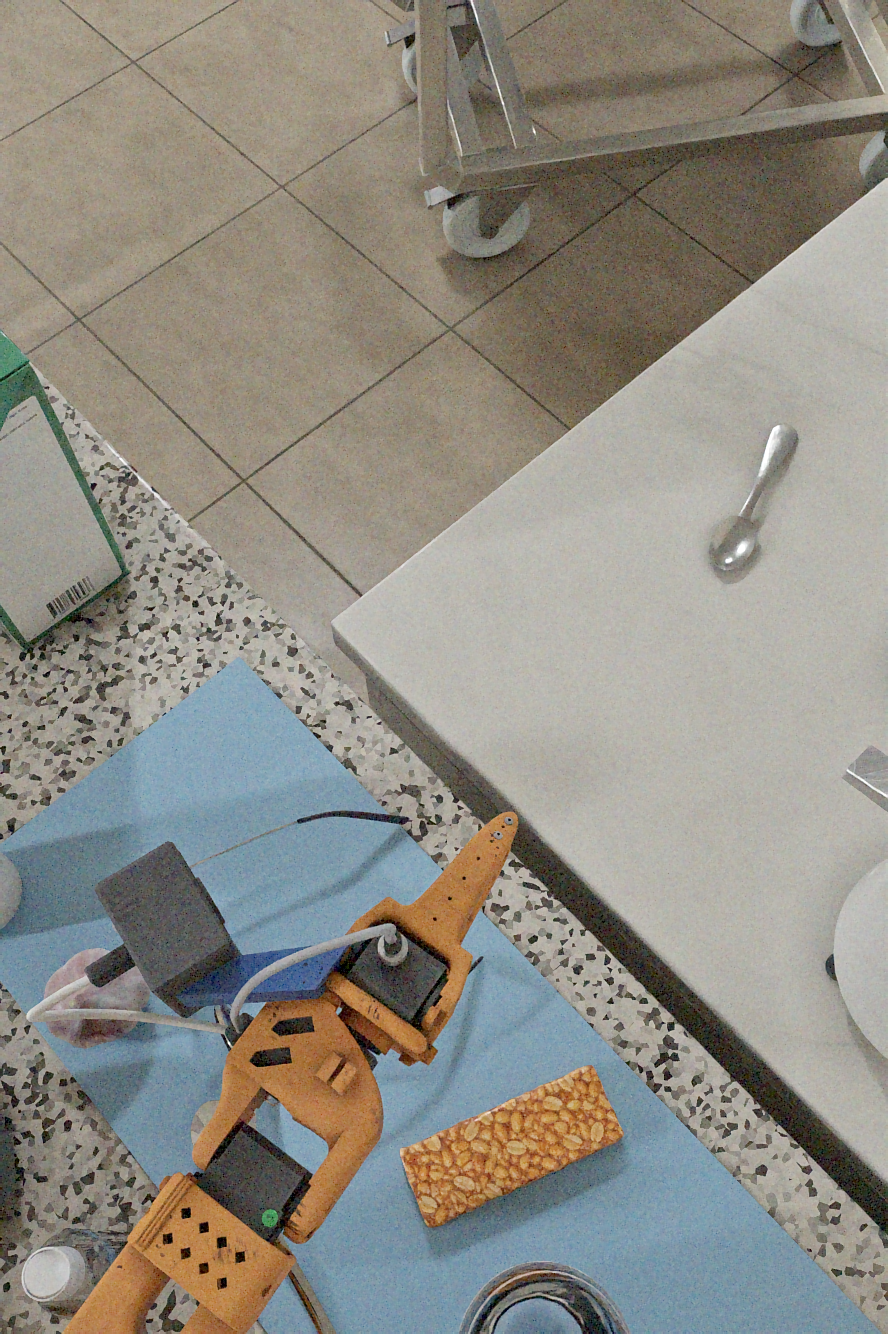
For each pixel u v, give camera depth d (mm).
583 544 862
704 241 2190
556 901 748
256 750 790
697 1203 673
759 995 728
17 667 819
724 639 829
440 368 2073
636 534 865
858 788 649
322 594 1888
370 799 775
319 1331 646
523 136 1996
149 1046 712
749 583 847
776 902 752
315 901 747
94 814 772
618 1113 694
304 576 1902
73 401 2050
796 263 971
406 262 2175
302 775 783
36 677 816
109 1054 710
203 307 2134
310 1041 460
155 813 772
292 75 2382
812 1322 648
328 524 1942
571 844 768
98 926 742
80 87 2372
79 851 762
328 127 2320
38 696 810
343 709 804
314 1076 454
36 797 779
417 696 813
